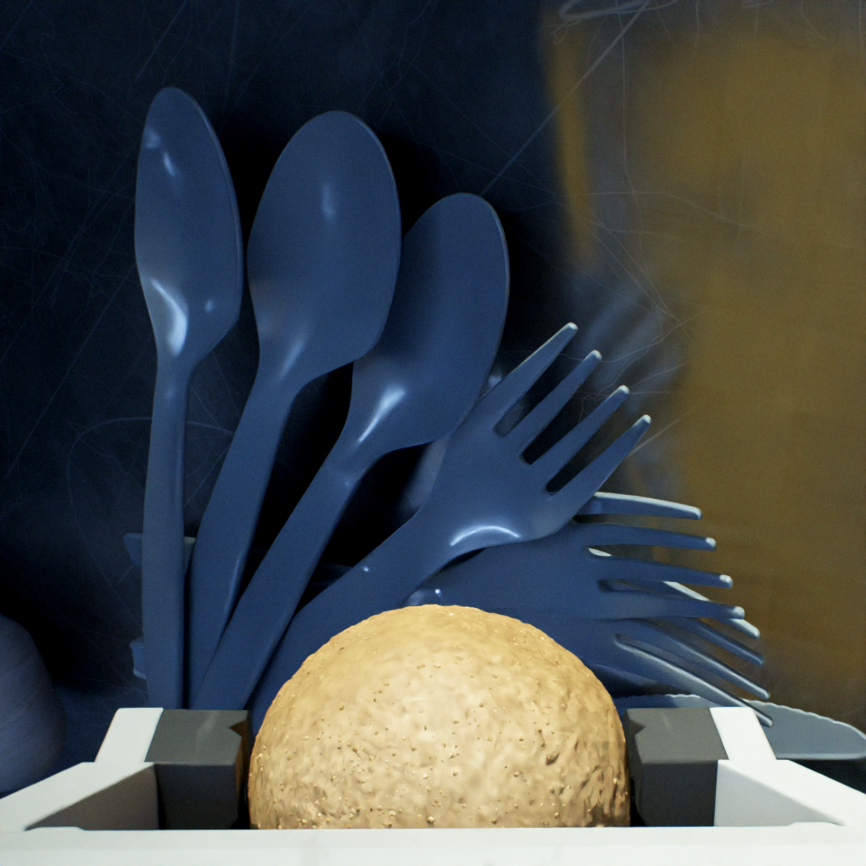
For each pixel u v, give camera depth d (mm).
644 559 320
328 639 358
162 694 395
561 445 312
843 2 267
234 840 142
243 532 359
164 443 357
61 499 413
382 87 315
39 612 439
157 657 389
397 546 337
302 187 323
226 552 364
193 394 375
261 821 178
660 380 317
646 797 182
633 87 291
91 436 398
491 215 303
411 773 167
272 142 333
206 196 336
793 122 279
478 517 332
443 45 305
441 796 167
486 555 338
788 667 333
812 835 146
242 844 141
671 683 337
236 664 375
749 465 315
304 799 171
